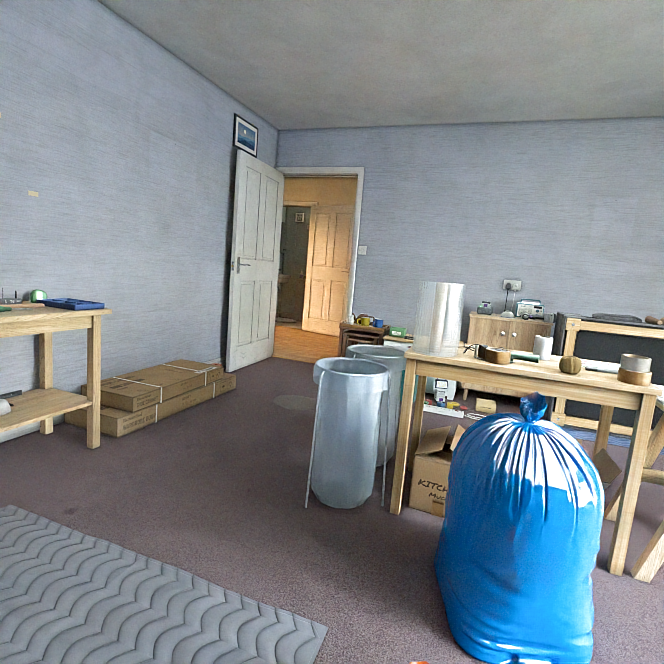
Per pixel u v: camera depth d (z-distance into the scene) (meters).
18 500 1.710
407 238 4.114
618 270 3.528
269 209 4.284
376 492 2.013
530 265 3.758
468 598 1.201
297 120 4.129
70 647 1.096
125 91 2.656
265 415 2.911
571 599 1.127
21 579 1.304
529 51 2.559
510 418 1.339
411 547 1.625
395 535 1.692
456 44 2.553
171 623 1.195
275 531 1.654
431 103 3.456
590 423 3.091
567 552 1.102
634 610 1.391
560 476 1.124
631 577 1.553
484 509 1.175
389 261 4.198
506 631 1.140
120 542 1.515
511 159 3.730
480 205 3.855
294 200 6.825
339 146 4.264
